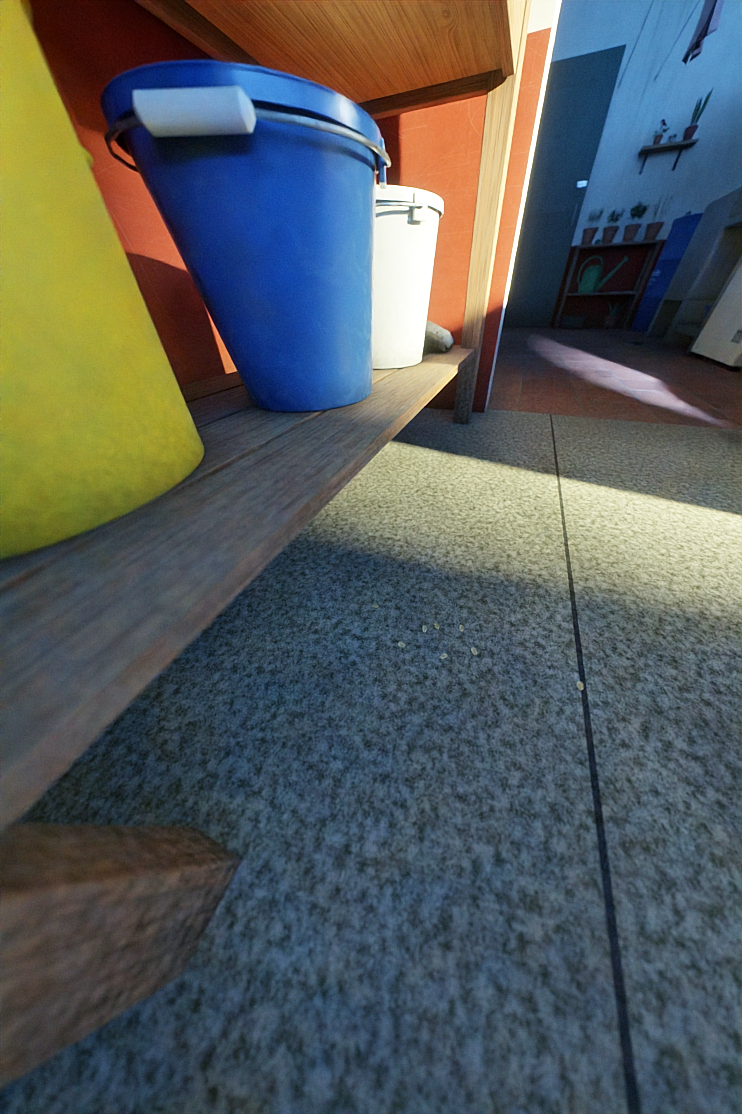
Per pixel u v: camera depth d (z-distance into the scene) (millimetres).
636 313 3297
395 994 191
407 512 616
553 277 3439
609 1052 175
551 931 208
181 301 557
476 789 269
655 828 247
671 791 265
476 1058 174
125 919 144
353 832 249
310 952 203
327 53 501
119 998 151
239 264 285
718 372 1590
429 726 309
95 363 177
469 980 194
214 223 265
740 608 415
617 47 2422
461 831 248
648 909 215
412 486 700
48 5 354
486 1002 188
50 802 268
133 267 480
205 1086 169
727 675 344
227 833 250
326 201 273
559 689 335
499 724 309
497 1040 178
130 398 200
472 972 196
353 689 340
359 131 260
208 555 182
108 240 184
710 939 204
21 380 151
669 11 2327
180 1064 174
